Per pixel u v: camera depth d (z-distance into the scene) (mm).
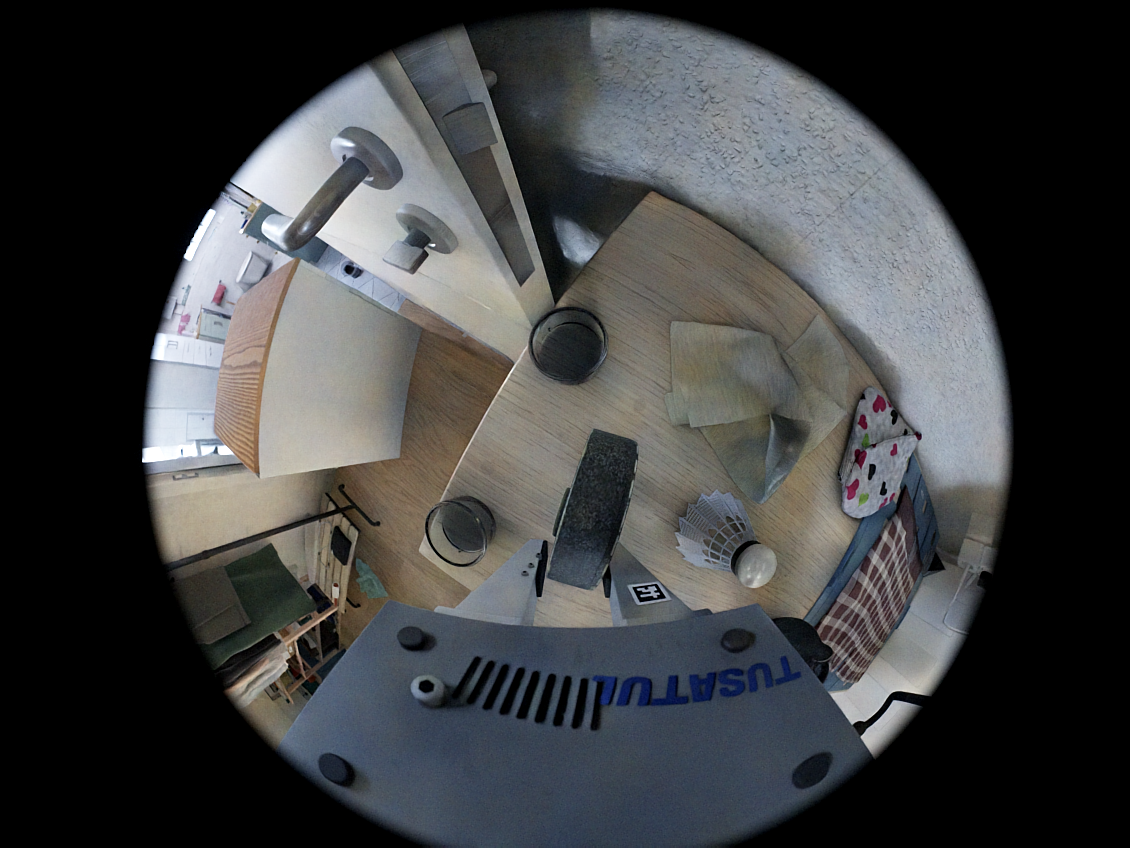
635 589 87
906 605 178
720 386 190
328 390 644
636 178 193
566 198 275
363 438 869
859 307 149
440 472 1134
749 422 193
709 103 66
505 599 80
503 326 371
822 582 194
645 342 196
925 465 176
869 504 167
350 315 654
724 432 194
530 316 253
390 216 129
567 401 200
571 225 336
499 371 1107
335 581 1023
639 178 192
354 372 755
